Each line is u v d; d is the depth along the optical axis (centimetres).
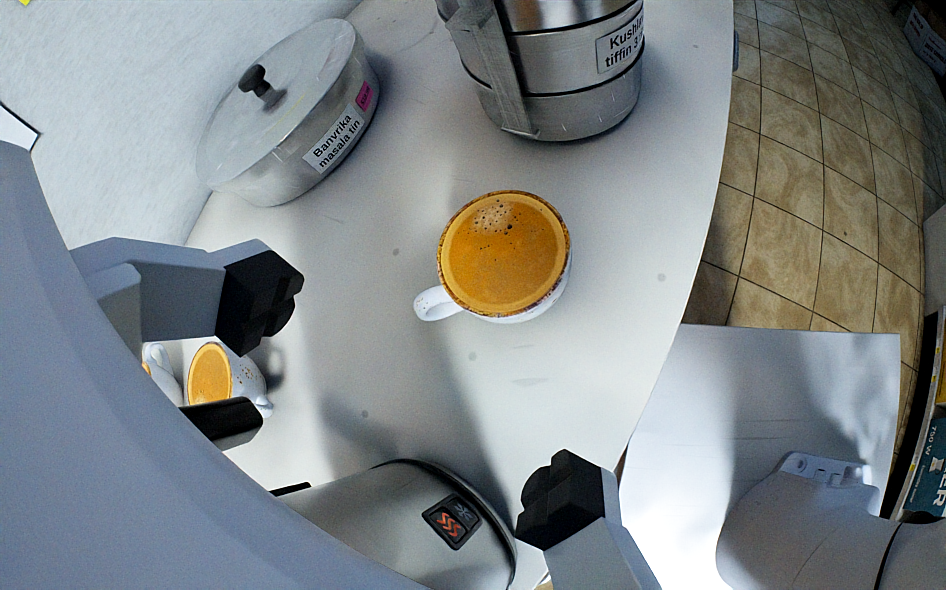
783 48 103.3
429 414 19.9
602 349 18.1
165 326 5.4
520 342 19.7
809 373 25.3
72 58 15.0
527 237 16.8
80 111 18.5
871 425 19.3
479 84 20.9
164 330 5.4
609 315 18.5
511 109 19.8
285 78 26.7
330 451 21.0
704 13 23.0
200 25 26.0
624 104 20.0
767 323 81.3
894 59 72.1
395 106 29.6
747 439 26.1
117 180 25.4
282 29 35.0
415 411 20.2
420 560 9.3
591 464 6.9
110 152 23.5
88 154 21.2
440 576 9.2
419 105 28.6
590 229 20.5
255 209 31.7
